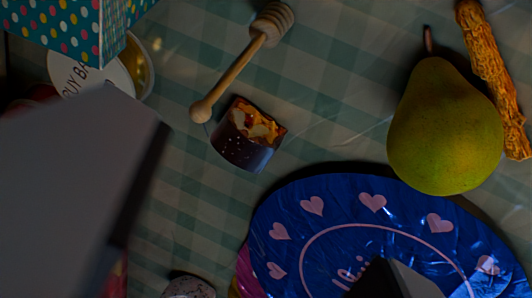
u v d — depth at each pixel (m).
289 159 0.564
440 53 0.454
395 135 0.434
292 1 0.475
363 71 0.487
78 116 0.059
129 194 0.054
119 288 0.758
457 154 0.414
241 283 0.676
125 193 0.054
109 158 0.055
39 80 0.628
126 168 0.056
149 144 0.067
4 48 0.619
